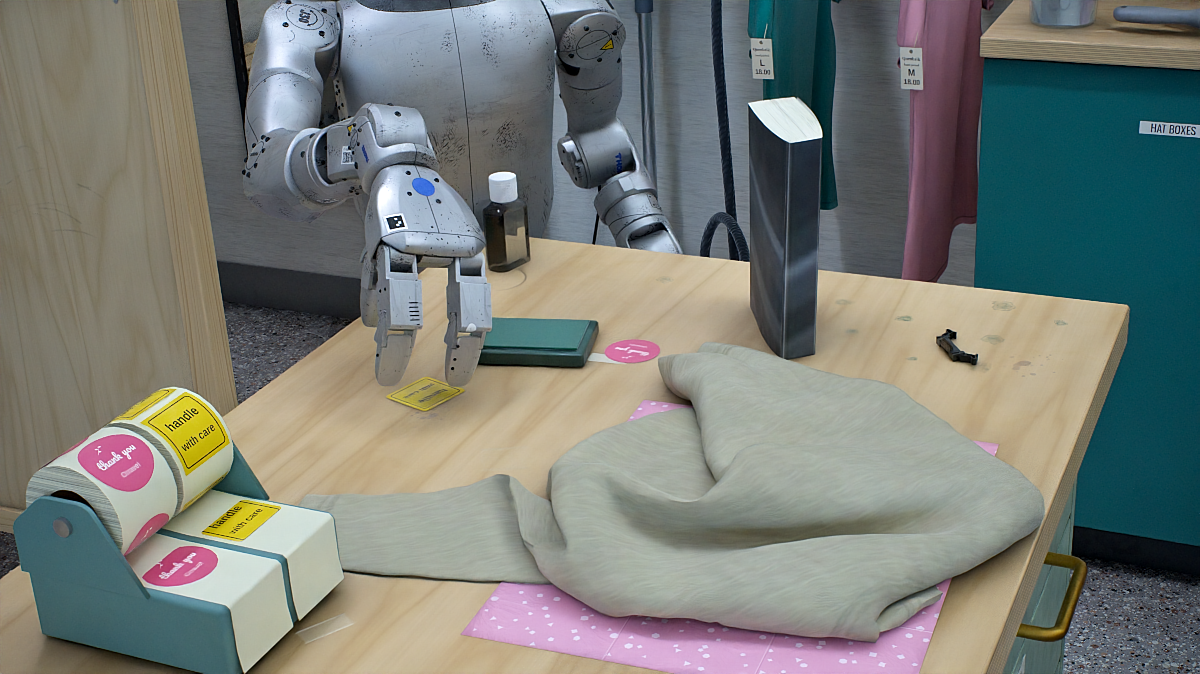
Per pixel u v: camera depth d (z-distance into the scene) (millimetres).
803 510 1018
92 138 2365
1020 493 1046
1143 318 2485
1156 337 2488
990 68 2433
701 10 3158
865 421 1175
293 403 1285
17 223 2490
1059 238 2490
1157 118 2364
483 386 1296
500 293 1465
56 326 2540
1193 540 2590
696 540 1035
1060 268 2507
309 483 1168
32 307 2546
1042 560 1085
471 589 1034
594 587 989
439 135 1593
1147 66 2327
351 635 995
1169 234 2421
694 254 3367
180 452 992
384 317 1214
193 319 2415
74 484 947
